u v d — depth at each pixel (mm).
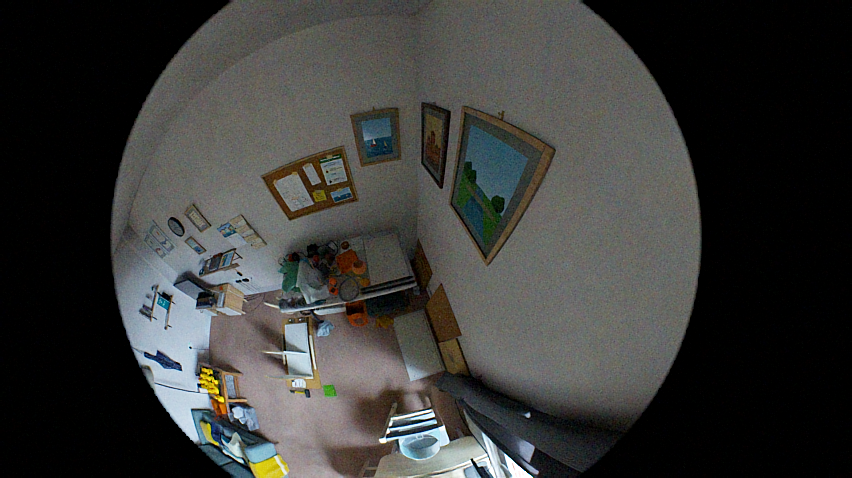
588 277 187
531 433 141
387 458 496
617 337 89
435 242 1193
